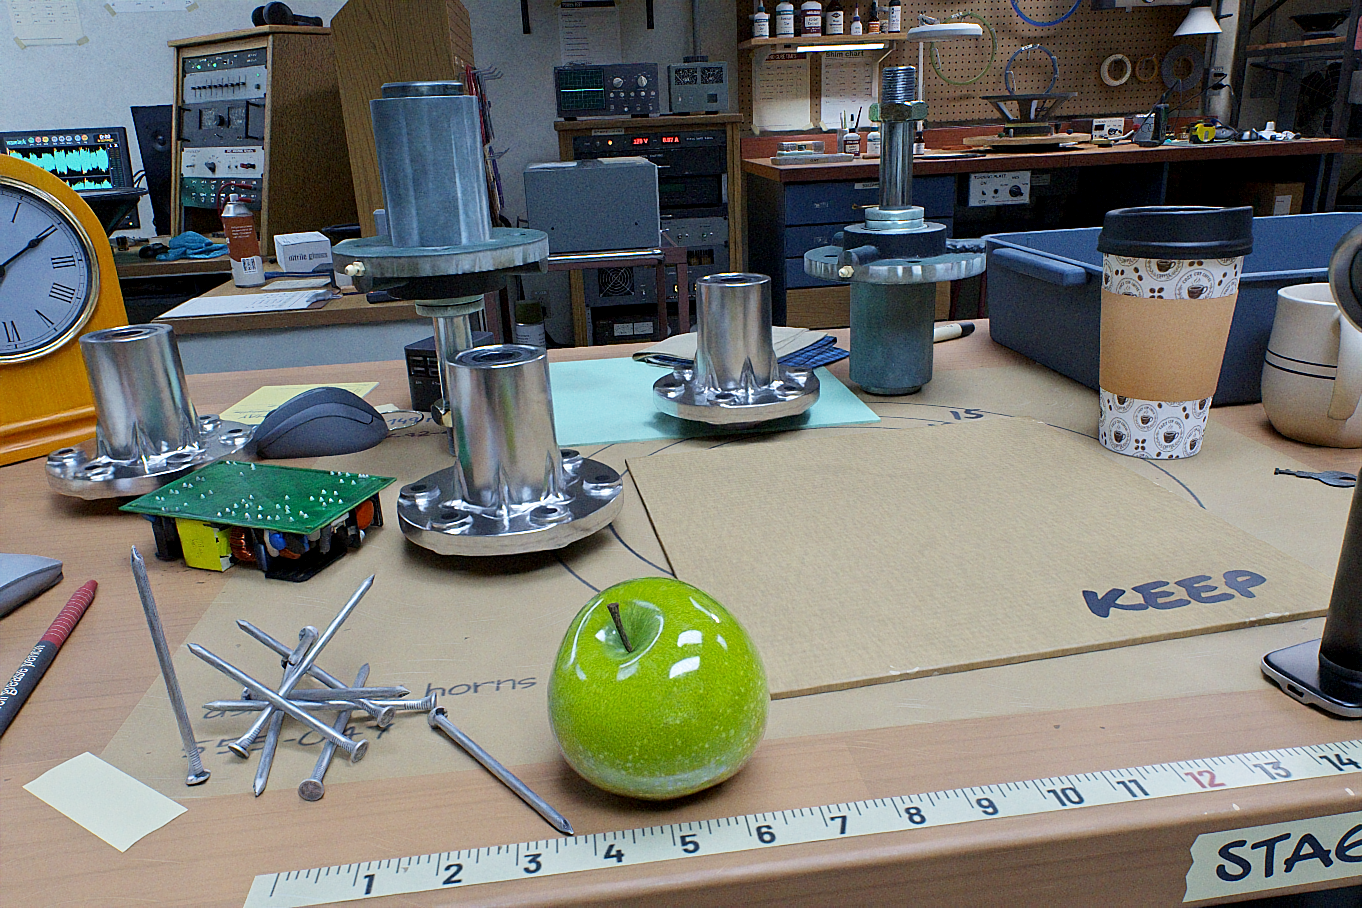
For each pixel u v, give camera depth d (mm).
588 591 495
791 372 742
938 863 317
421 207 617
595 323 3342
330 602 495
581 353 987
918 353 778
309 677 429
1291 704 380
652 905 308
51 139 3106
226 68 2898
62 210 719
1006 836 320
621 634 336
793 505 578
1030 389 799
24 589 500
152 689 425
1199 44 3774
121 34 3323
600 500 531
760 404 680
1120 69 3766
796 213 3124
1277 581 465
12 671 445
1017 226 3869
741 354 702
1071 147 3484
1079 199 3791
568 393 838
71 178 3129
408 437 748
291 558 523
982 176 3143
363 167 2315
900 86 728
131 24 3317
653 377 876
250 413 822
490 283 646
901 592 470
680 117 3059
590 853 319
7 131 3088
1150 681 398
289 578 519
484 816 339
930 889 320
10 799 358
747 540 534
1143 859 328
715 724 316
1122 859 327
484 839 328
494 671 427
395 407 828
